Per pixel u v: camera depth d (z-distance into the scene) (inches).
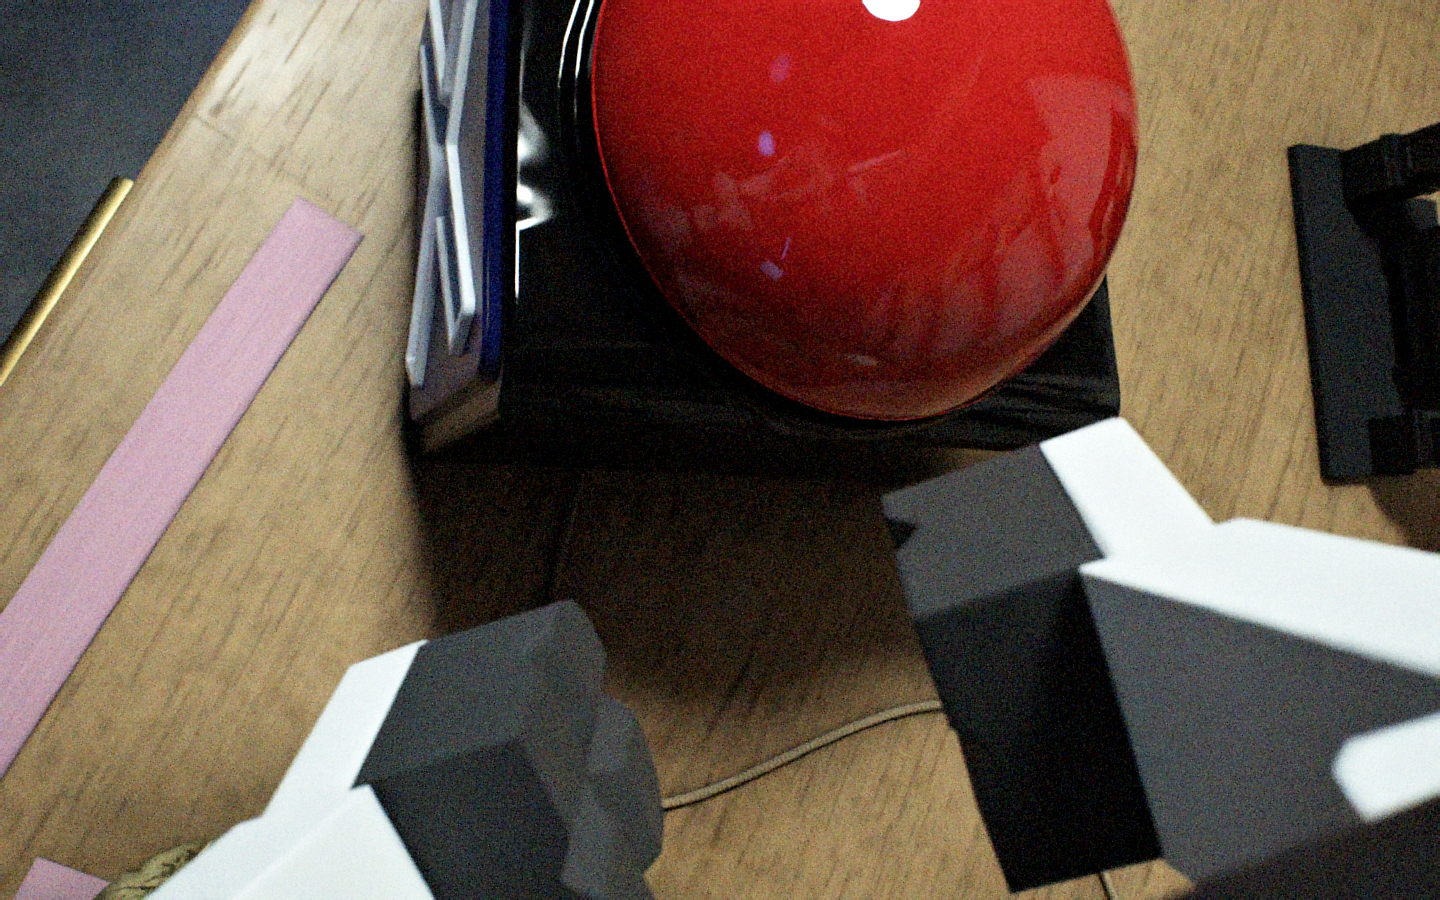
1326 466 13.53
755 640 10.44
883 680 10.93
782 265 6.48
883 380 6.99
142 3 42.31
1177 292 13.02
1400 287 14.32
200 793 8.51
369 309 9.40
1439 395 14.38
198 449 8.75
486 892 2.46
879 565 11.05
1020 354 7.27
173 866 7.17
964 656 2.24
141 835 8.32
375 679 2.79
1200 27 13.66
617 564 10.00
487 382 7.08
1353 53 14.73
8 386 8.33
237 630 8.73
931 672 2.25
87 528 8.39
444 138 8.66
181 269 8.87
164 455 8.65
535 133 7.13
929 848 10.92
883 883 10.68
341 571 9.08
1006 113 6.34
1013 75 6.35
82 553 8.36
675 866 9.90
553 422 7.15
